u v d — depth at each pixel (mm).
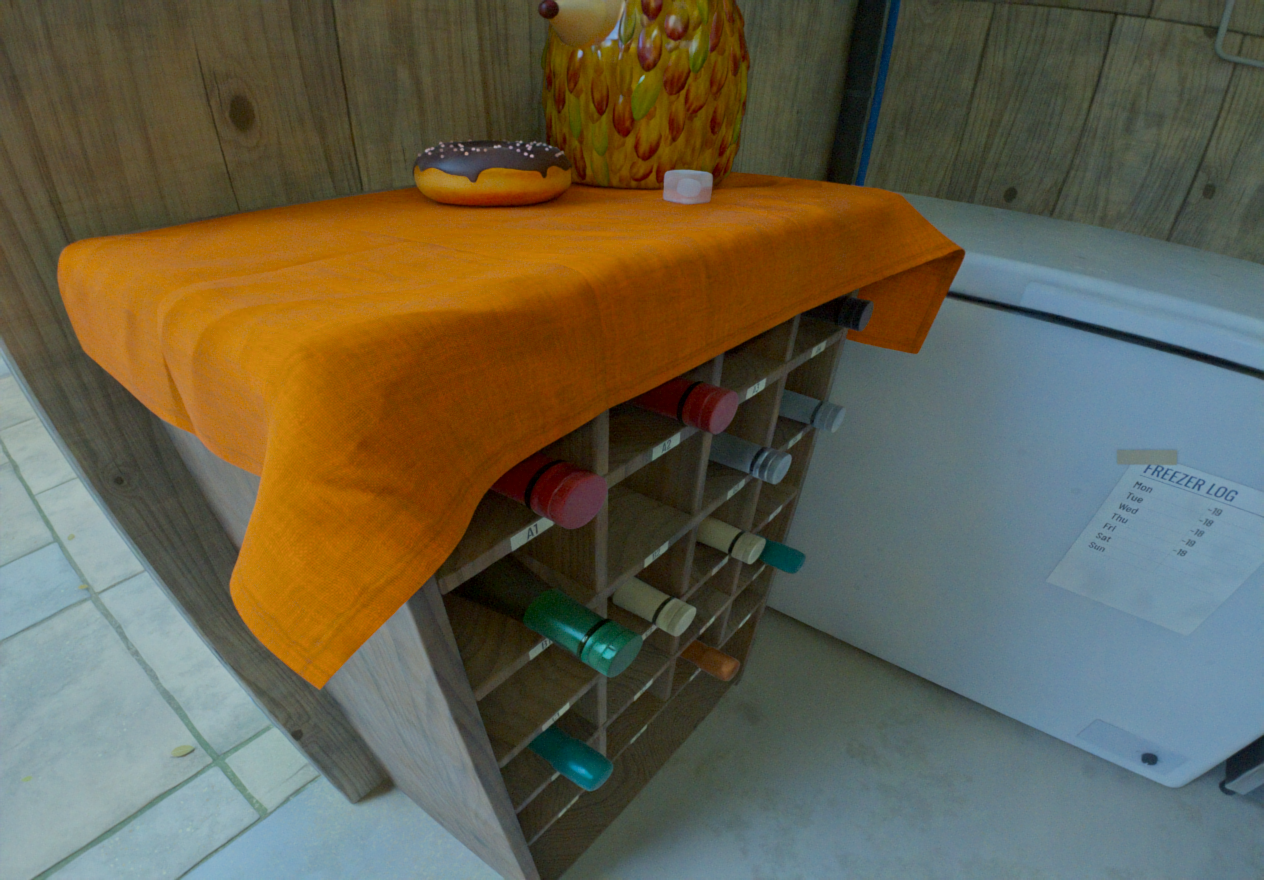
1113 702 808
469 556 289
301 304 195
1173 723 761
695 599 711
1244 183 802
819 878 764
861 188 499
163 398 249
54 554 1264
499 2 460
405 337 185
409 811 834
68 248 299
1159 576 680
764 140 884
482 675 357
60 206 310
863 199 453
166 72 316
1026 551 778
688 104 404
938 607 917
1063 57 860
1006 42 896
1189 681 718
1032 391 669
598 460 340
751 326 350
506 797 460
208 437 233
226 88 348
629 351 268
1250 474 564
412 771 617
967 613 890
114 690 974
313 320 180
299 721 673
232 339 183
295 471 159
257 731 934
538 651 385
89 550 1283
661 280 270
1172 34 742
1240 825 777
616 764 877
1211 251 888
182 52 316
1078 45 835
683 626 493
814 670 1079
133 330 234
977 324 668
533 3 484
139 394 273
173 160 347
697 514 499
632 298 258
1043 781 879
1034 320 628
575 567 418
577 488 262
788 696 1030
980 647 908
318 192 434
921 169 1105
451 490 191
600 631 329
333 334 174
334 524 159
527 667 492
